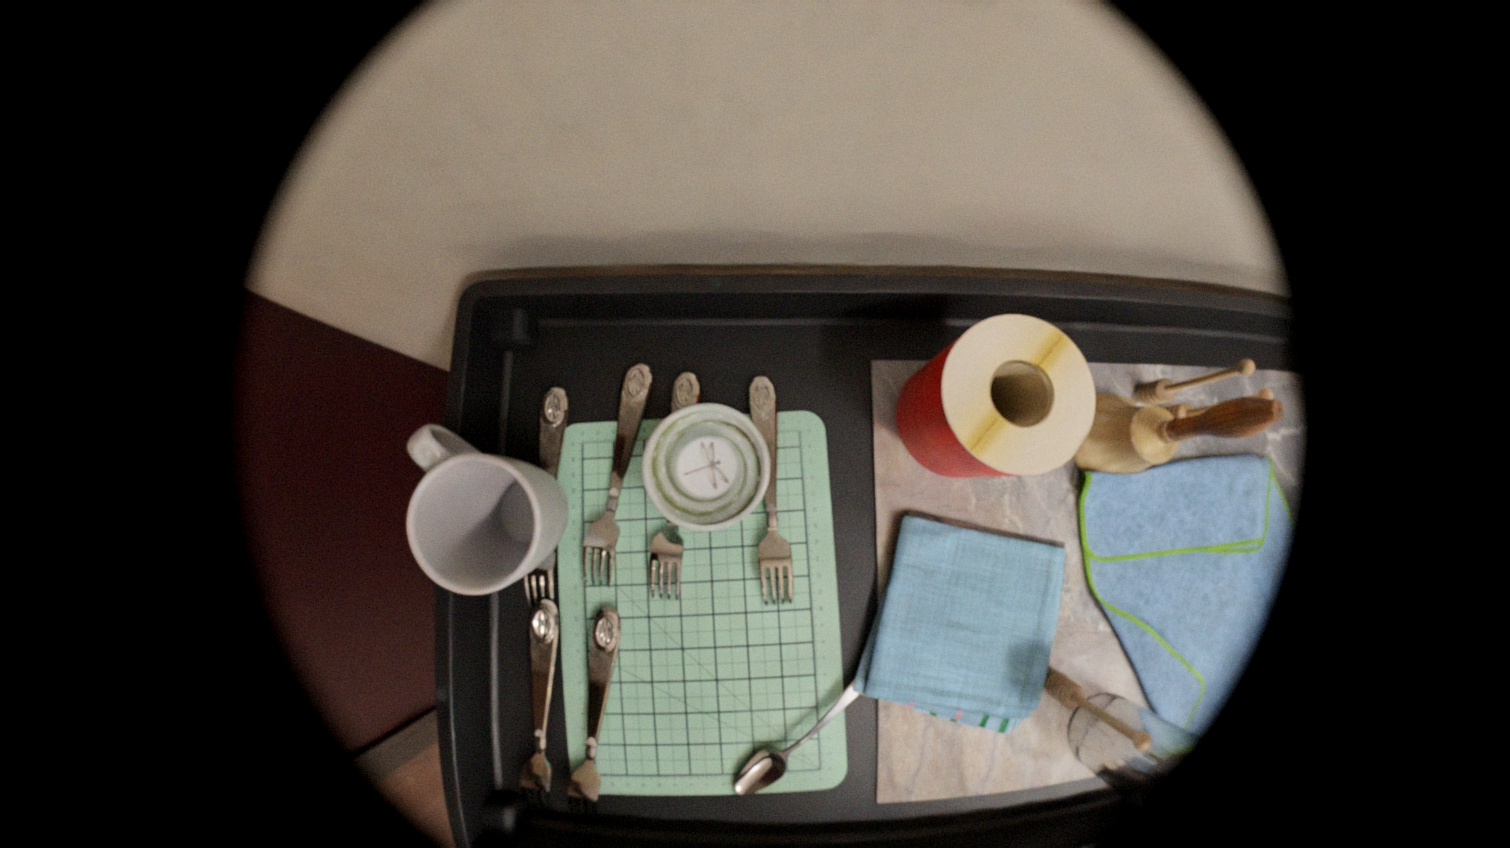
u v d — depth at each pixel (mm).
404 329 573
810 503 372
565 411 377
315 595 502
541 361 392
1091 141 247
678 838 334
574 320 396
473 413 346
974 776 339
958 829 334
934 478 374
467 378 338
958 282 343
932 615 346
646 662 354
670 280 344
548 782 328
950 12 176
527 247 381
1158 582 357
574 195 312
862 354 392
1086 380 278
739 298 355
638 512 371
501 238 364
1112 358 391
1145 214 314
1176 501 364
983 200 316
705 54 203
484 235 358
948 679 339
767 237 372
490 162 271
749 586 363
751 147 269
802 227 358
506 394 387
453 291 463
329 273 400
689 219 346
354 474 585
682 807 340
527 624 361
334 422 551
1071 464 375
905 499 371
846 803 340
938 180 296
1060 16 169
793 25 188
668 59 205
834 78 217
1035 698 338
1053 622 346
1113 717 278
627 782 340
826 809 339
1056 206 316
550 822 336
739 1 176
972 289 342
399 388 676
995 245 377
